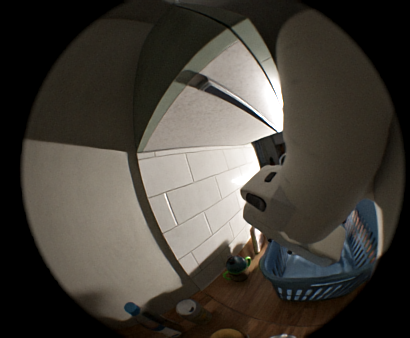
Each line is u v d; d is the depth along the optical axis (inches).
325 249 2.31
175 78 3.15
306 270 6.20
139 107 6.96
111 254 4.87
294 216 2.57
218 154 18.07
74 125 4.05
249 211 6.68
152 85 4.70
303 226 2.31
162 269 7.69
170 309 5.08
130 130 9.11
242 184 21.43
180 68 2.82
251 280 9.04
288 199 2.75
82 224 3.83
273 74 3.71
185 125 7.79
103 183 6.44
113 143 7.63
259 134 18.53
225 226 15.46
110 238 5.49
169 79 3.39
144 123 6.11
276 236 5.49
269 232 5.95
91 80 4.39
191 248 10.67
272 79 4.14
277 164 60.44
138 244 7.22
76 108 3.84
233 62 2.90
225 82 4.17
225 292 8.03
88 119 5.35
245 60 2.80
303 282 2.37
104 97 6.50
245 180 22.66
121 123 8.35
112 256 4.85
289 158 2.63
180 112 5.83
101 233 5.02
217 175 16.75
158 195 9.91
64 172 3.28
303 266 7.10
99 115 6.33
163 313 4.10
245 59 2.75
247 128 13.08
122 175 7.98
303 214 2.21
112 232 5.86
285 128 2.27
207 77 3.51
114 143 7.71
